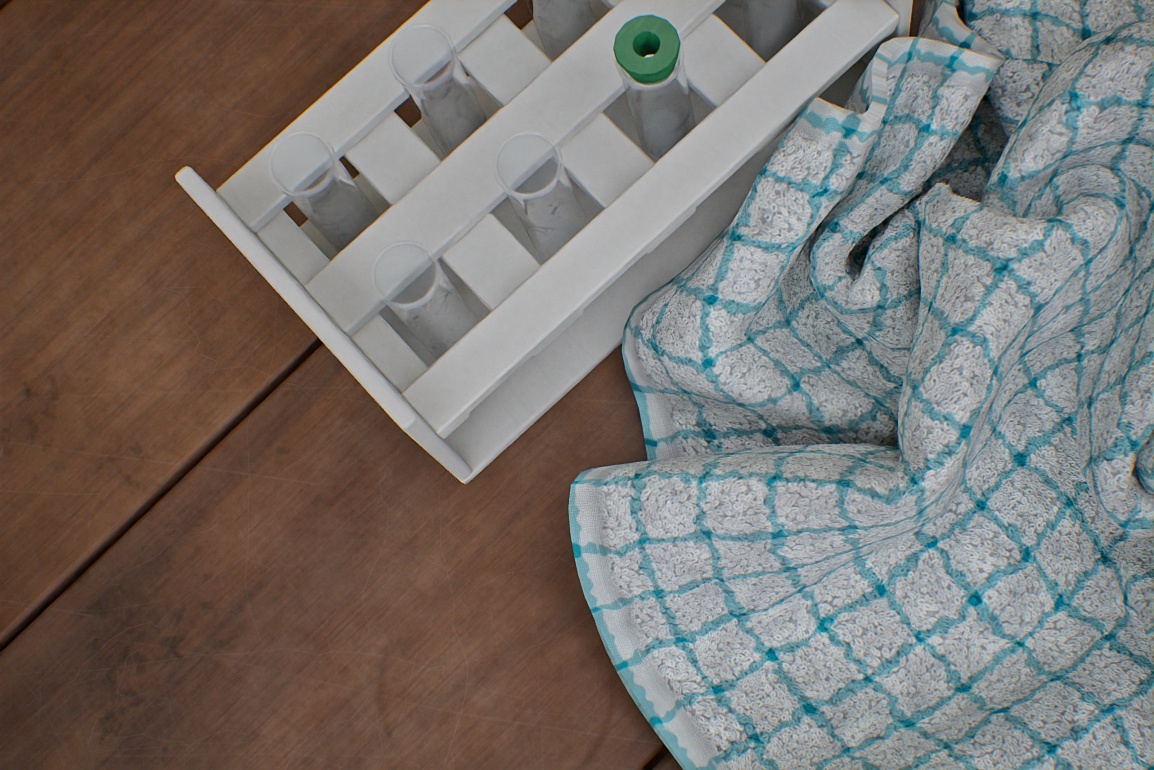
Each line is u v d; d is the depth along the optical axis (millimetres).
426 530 520
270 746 512
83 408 541
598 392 523
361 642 515
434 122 543
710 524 466
